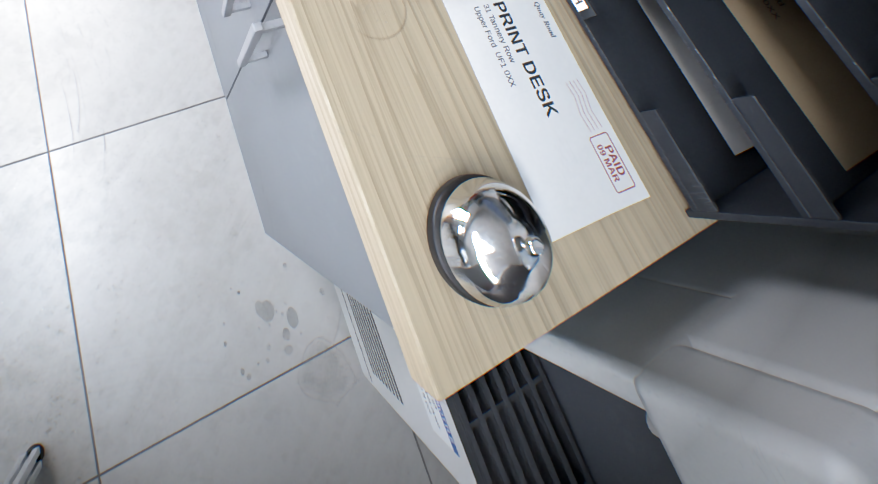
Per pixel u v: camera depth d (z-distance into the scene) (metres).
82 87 1.131
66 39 1.171
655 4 0.426
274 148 0.659
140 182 1.073
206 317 0.993
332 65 0.343
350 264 0.437
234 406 0.941
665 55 0.403
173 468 0.882
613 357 0.335
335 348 1.021
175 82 1.186
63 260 0.979
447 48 0.371
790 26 0.351
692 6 0.338
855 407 0.237
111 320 0.955
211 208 1.083
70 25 1.188
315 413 0.965
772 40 0.341
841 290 0.318
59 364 0.909
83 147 1.077
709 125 0.382
